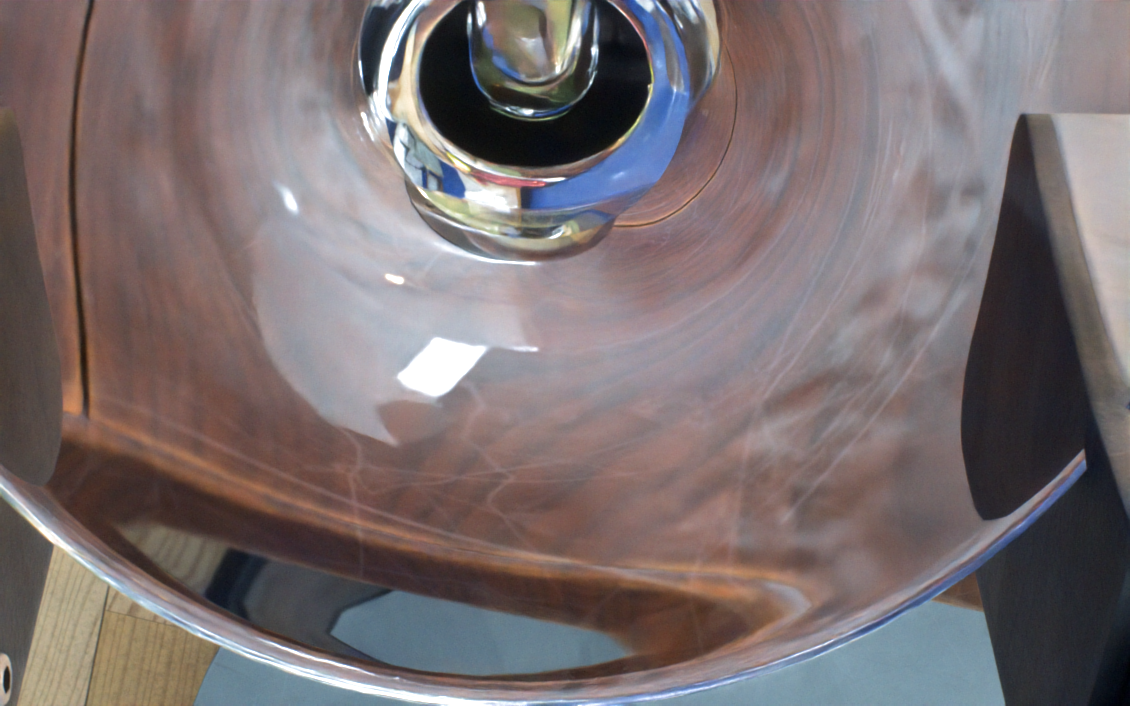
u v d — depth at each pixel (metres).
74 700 0.898
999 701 0.607
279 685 0.594
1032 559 0.098
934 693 0.605
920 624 0.602
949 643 0.603
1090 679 0.087
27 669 0.894
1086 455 0.088
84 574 0.889
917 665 0.604
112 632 0.894
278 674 0.593
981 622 0.603
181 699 0.900
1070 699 0.091
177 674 0.898
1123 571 0.083
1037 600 0.097
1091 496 0.088
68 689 0.897
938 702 0.606
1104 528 0.086
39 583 0.107
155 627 0.895
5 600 0.099
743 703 0.602
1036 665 0.097
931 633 0.602
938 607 0.601
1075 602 0.090
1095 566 0.087
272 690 0.594
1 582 0.098
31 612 0.105
